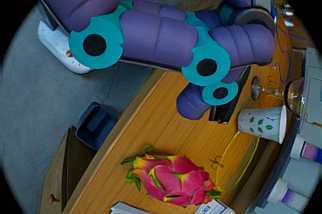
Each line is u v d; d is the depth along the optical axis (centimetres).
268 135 25.3
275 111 24.0
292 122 46.6
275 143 47.7
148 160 19.6
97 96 97.5
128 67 103.6
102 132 88.9
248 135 38.1
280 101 50.4
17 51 57.1
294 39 58.7
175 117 23.5
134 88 109.8
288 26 53.7
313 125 30.7
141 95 21.6
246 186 47.4
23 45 58.8
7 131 63.6
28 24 55.5
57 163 58.4
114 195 21.3
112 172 20.3
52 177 53.9
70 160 51.9
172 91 22.2
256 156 46.4
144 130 21.4
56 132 86.9
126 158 20.9
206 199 17.4
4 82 56.3
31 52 64.3
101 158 19.4
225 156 33.9
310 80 37.0
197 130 26.6
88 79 91.6
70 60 62.8
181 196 16.5
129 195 22.7
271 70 39.7
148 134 21.8
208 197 17.9
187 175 17.6
